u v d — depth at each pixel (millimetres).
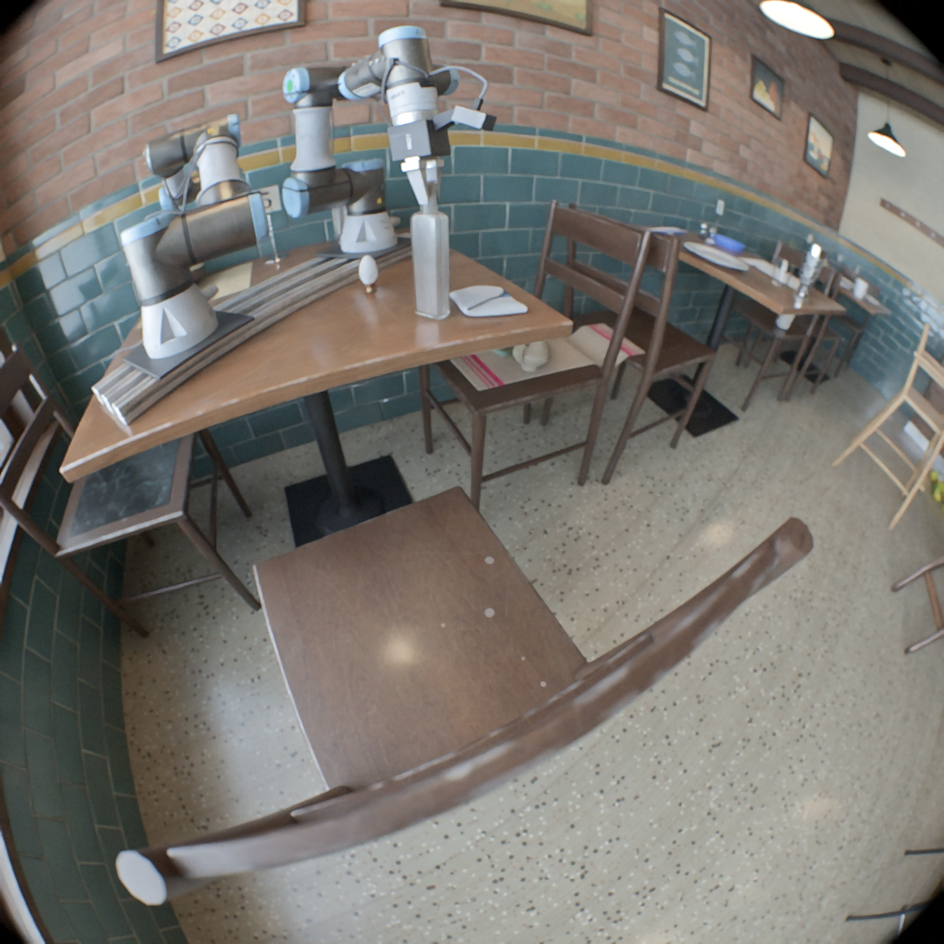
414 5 522
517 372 997
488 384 957
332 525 1203
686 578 1085
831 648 841
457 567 619
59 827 257
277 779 705
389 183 953
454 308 608
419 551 639
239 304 633
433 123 365
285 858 90
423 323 569
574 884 531
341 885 530
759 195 1395
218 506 1282
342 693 477
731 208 1418
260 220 436
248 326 552
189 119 566
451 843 625
